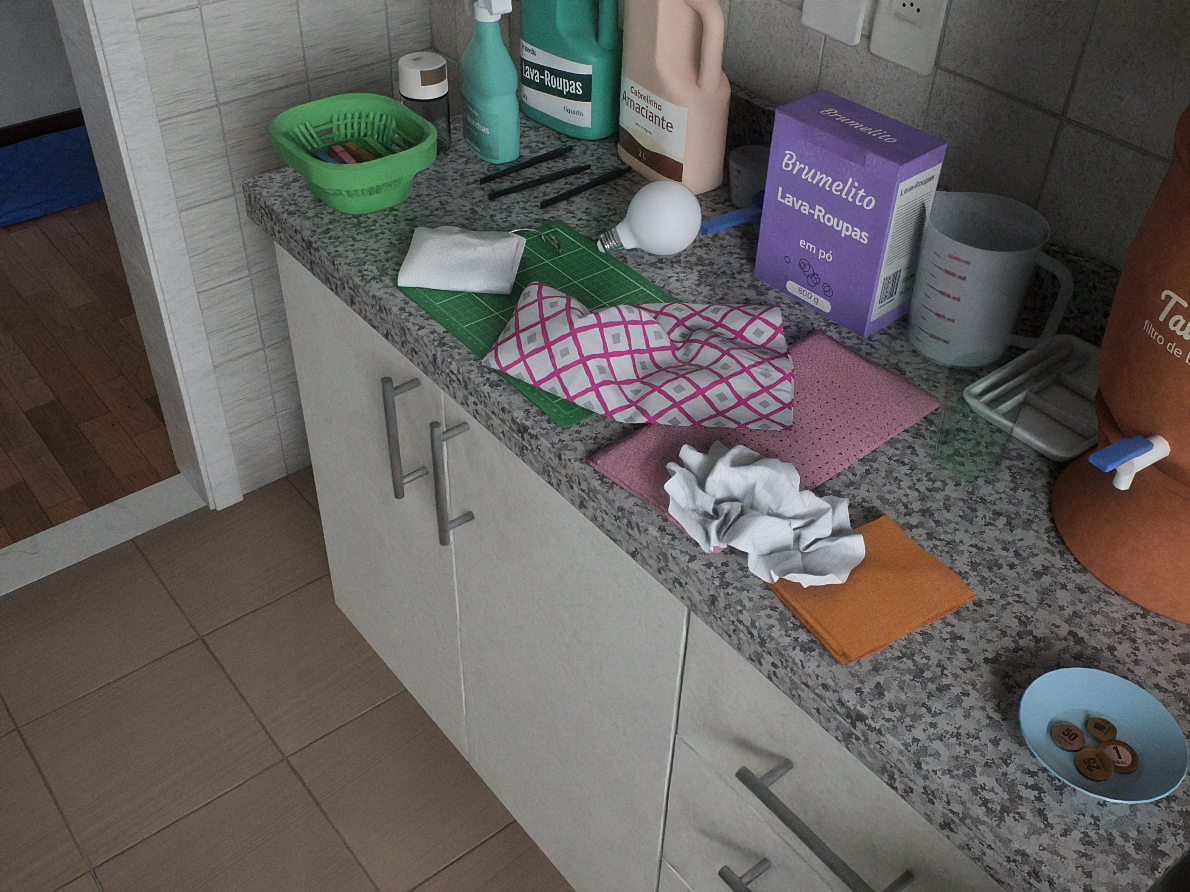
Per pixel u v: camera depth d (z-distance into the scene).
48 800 1.754
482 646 1.448
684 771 1.146
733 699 1.018
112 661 1.955
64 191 3.107
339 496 1.662
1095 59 1.091
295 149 1.296
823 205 1.148
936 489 1.013
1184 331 0.783
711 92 1.323
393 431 1.292
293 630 2.014
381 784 1.788
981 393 1.104
